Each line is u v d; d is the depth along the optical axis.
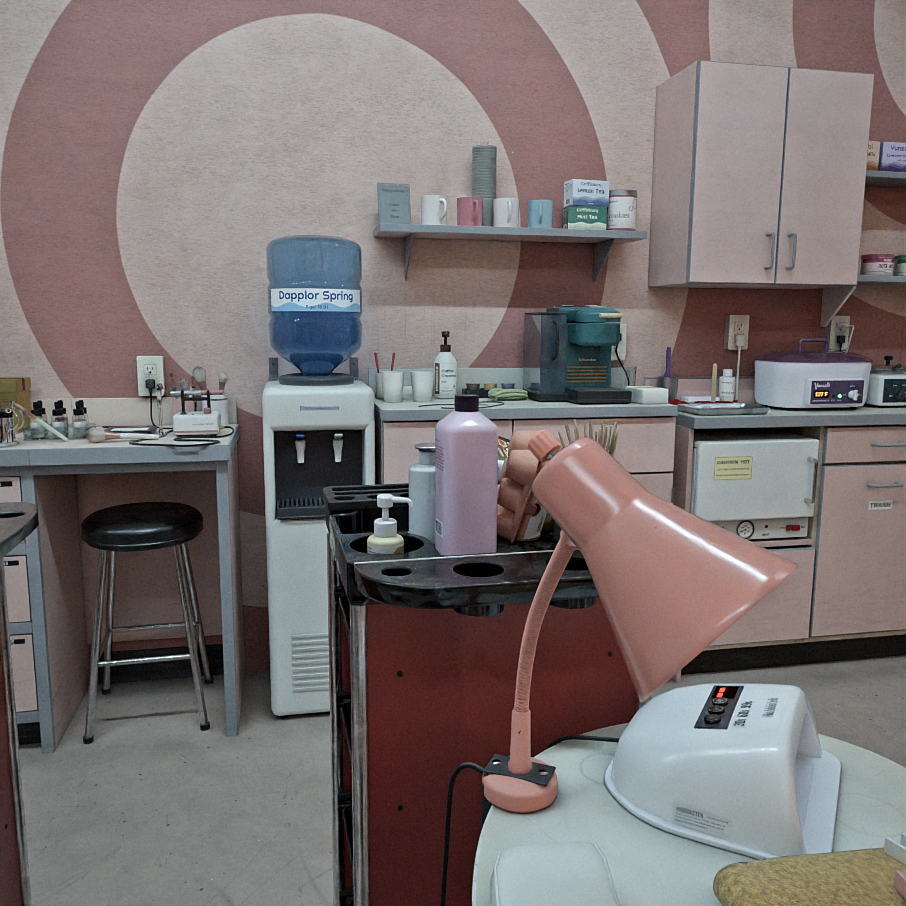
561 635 0.971
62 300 2.383
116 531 2.152
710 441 2.501
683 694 0.825
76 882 1.661
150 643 2.589
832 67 2.755
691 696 0.813
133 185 2.374
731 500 2.516
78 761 2.115
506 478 1.062
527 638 0.715
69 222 2.355
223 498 2.144
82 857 1.738
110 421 2.444
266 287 2.493
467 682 0.952
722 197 2.442
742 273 2.493
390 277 2.564
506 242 2.622
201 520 2.323
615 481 0.538
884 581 2.688
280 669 2.301
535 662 0.969
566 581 0.837
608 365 2.550
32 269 2.354
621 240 2.579
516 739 0.753
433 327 2.616
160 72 2.343
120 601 2.526
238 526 2.511
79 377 2.425
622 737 0.789
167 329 2.454
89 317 2.405
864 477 2.611
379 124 2.487
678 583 0.485
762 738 0.704
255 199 2.448
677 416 2.552
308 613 2.293
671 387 2.703
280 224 2.473
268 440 2.200
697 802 0.702
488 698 0.961
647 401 2.414
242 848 1.772
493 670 0.957
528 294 2.663
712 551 0.493
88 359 2.422
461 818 0.977
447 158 2.543
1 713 1.180
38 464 2.018
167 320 2.450
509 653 0.959
